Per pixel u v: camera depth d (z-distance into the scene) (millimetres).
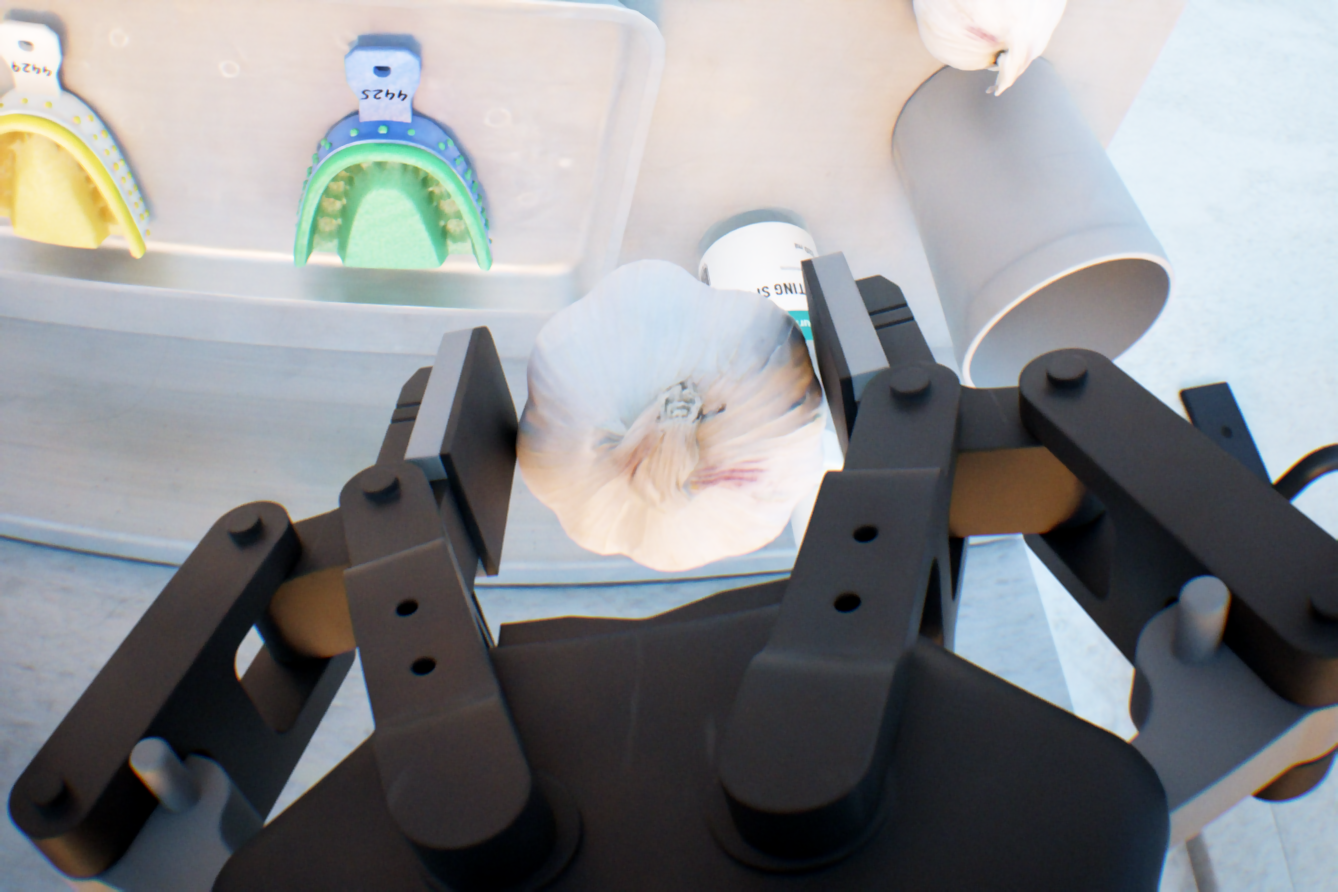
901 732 70
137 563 347
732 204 397
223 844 72
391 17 317
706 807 67
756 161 383
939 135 349
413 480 119
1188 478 86
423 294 386
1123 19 363
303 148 347
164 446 371
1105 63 377
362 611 90
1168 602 82
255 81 325
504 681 85
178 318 404
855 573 83
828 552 87
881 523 89
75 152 303
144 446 368
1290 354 557
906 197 410
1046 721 67
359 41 321
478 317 423
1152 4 360
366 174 336
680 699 80
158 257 367
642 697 81
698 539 144
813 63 356
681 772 71
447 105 343
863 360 126
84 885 65
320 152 336
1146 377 529
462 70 334
